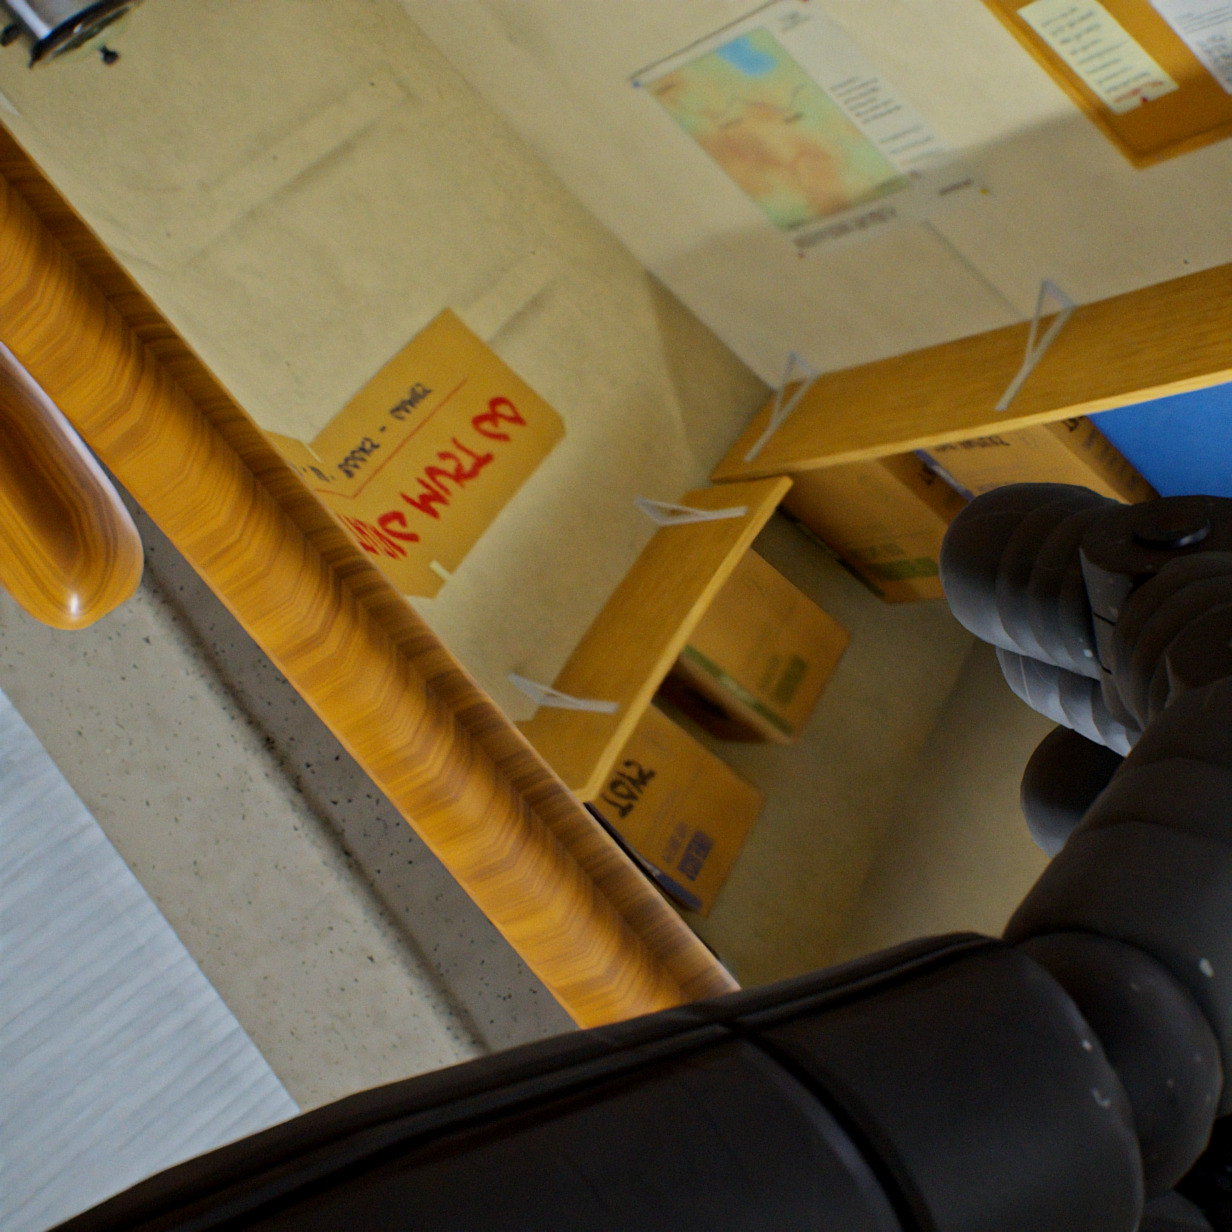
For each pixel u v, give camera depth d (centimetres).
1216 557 17.1
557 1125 12.5
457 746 56.3
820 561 47.7
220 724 70.4
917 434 44.8
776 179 43.4
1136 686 16.9
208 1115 366.7
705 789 53.1
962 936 13.6
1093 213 40.4
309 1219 12.1
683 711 52.1
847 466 46.1
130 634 70.9
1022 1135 12.8
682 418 47.6
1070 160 40.1
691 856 54.6
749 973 55.7
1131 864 14.2
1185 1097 13.4
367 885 70.5
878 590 47.3
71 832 367.8
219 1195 12.3
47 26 51.1
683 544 49.5
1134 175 39.6
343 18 46.7
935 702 48.1
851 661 48.7
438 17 45.5
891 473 45.6
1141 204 39.9
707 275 45.4
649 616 51.1
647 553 50.1
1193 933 13.9
